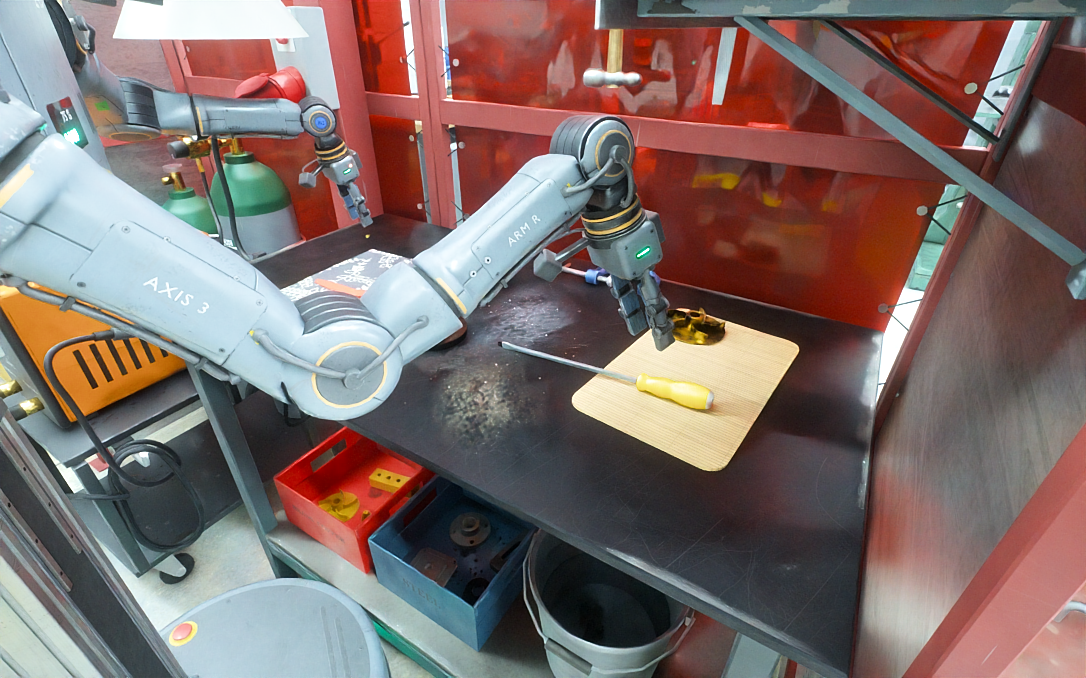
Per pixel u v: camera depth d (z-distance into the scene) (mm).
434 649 1036
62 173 290
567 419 677
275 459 1580
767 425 669
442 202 1294
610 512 549
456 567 1186
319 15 1101
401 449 632
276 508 1607
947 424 557
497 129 1117
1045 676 649
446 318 458
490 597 995
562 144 501
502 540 1250
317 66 1128
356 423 669
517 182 479
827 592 472
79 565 674
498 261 475
